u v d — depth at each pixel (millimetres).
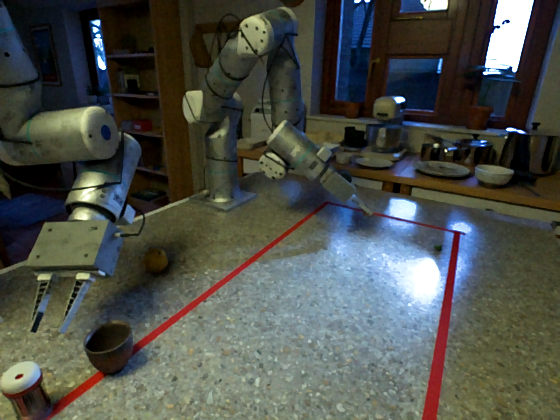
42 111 597
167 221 1117
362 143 2011
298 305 717
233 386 522
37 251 539
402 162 1765
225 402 495
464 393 516
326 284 793
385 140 1736
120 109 3097
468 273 850
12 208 3244
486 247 988
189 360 569
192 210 1215
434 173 1477
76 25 3614
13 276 788
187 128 3000
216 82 990
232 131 1201
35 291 736
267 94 2461
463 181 1449
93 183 592
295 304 720
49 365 547
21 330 621
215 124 1200
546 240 1040
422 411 487
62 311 676
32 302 700
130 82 2994
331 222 1140
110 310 685
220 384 525
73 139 552
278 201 1324
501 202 1343
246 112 2685
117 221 631
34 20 3794
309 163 957
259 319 672
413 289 780
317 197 1380
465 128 1914
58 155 575
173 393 507
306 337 627
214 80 989
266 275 824
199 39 2696
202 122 1128
